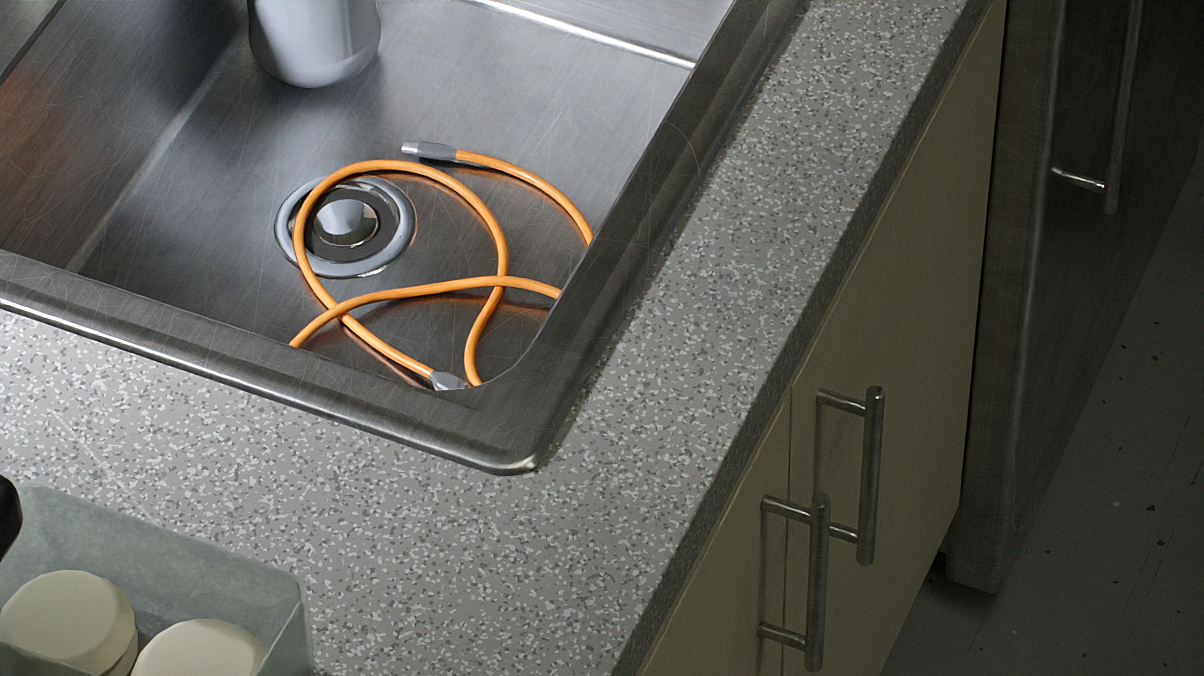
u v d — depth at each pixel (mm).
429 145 2258
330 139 2275
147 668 1747
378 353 2155
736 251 1974
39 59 2105
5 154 2095
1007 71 2467
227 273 2200
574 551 1836
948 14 2096
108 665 1760
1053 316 2732
